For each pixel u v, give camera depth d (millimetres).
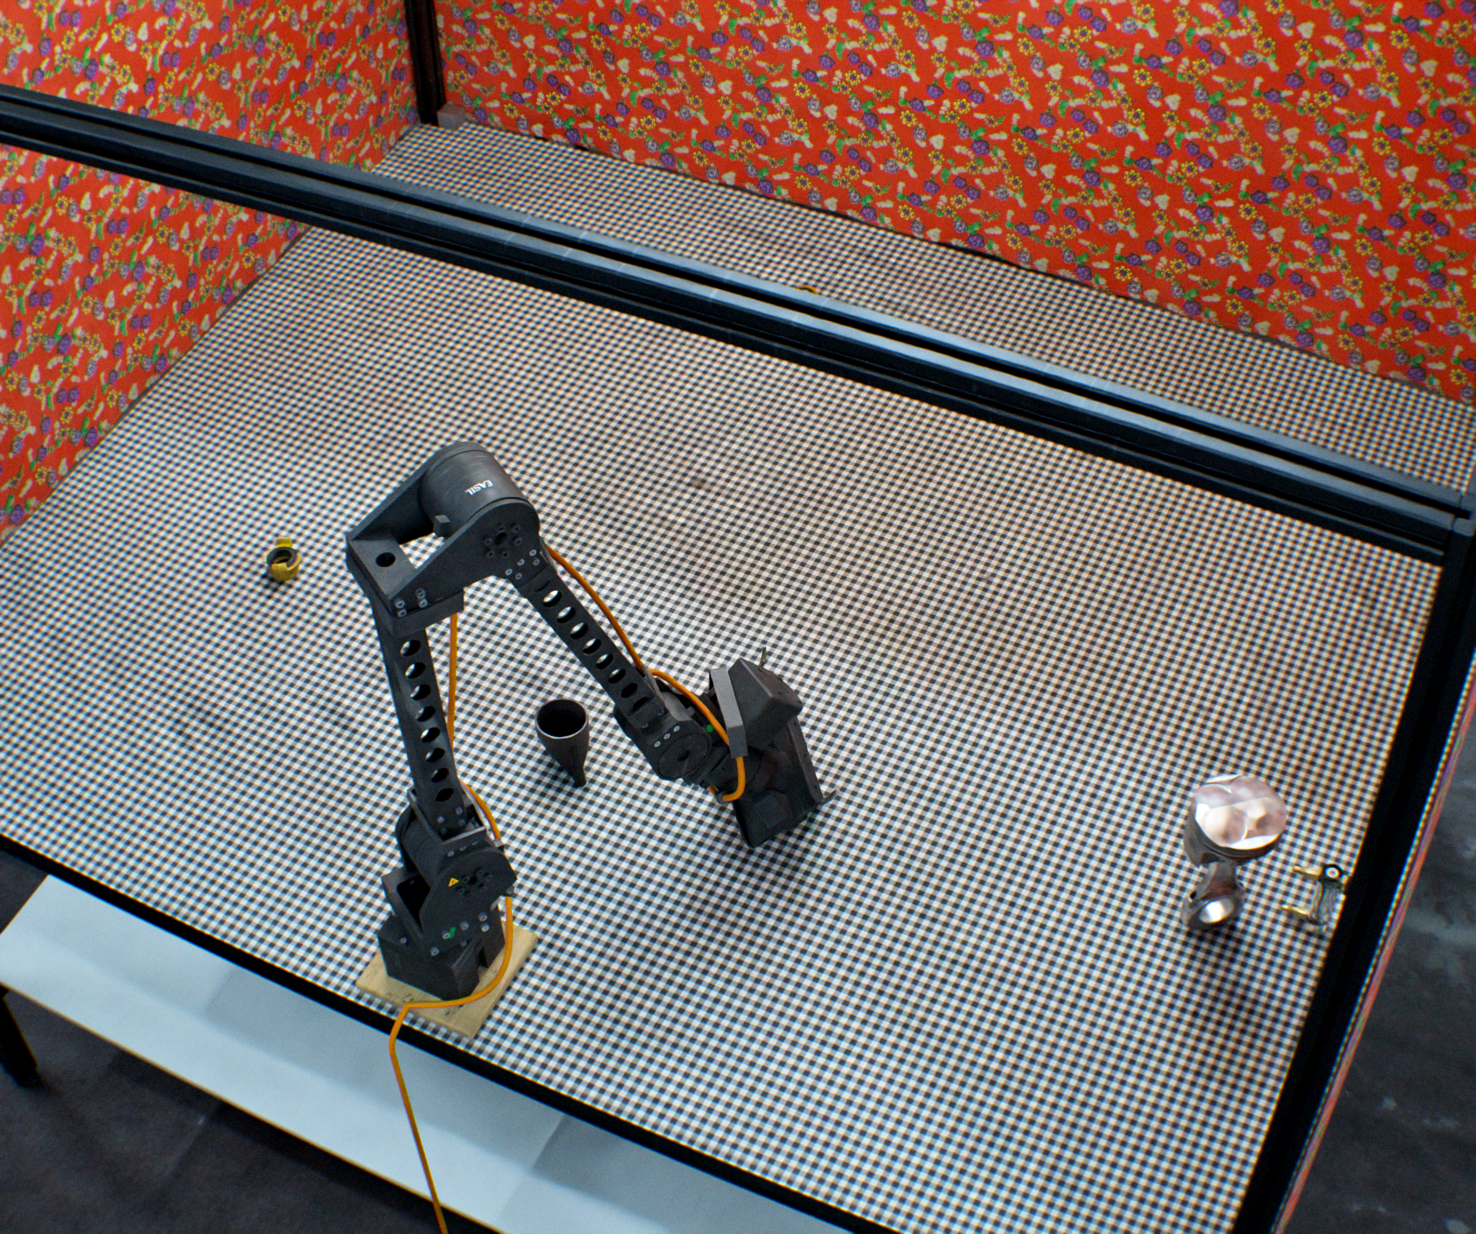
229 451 2603
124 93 2442
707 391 2647
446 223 1280
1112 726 2271
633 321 2742
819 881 2149
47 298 2442
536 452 2582
